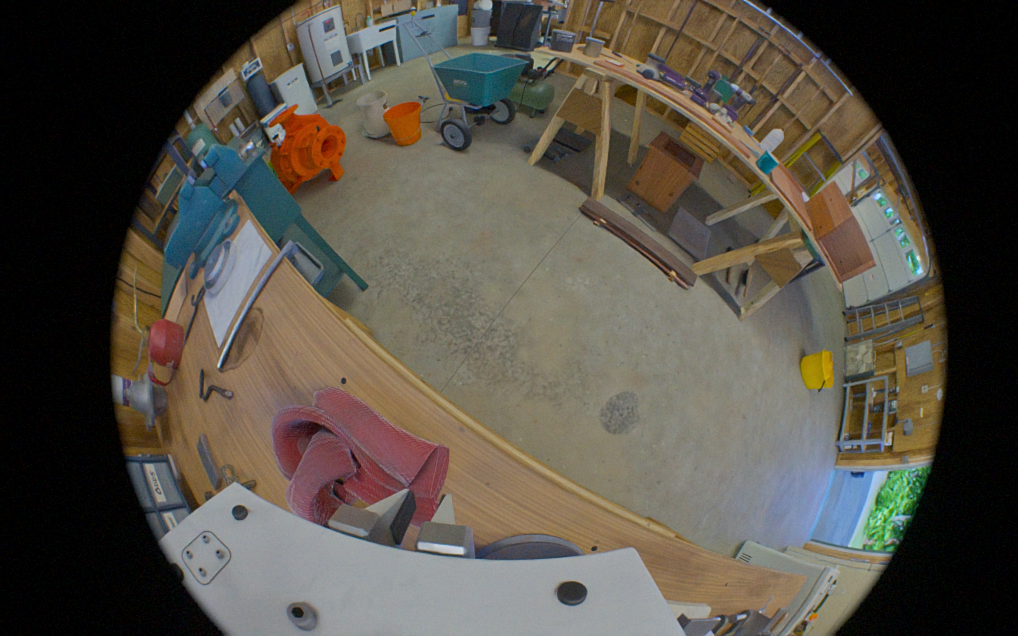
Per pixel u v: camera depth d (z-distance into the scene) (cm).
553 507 20.2
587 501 20.8
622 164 147.1
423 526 5.8
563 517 20.1
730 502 109.5
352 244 112.6
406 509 7.9
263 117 83.7
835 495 124.4
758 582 19.4
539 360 112.6
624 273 126.8
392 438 17.0
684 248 135.3
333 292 106.6
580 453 106.8
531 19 138.6
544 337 114.9
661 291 127.9
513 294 117.1
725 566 20.0
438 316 111.0
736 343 129.5
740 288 139.4
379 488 16.6
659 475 108.6
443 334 109.8
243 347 18.5
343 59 96.1
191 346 15.9
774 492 114.2
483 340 111.4
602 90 69.4
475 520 19.2
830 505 120.6
